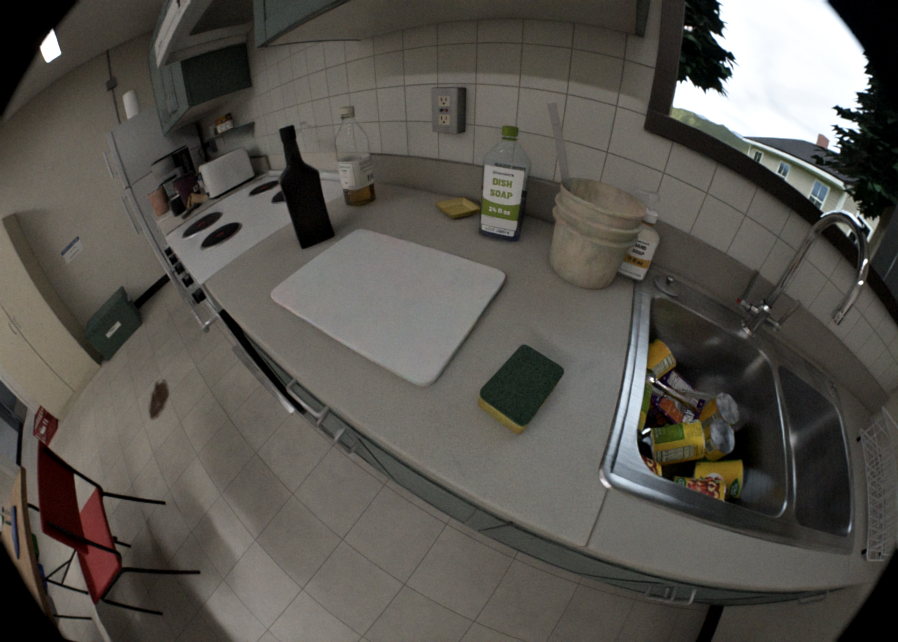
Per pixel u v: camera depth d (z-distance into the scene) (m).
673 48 0.229
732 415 0.367
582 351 0.378
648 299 0.455
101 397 1.075
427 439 0.296
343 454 1.122
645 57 0.279
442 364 0.350
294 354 0.371
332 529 0.891
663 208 0.471
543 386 0.305
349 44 0.520
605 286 0.468
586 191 0.461
